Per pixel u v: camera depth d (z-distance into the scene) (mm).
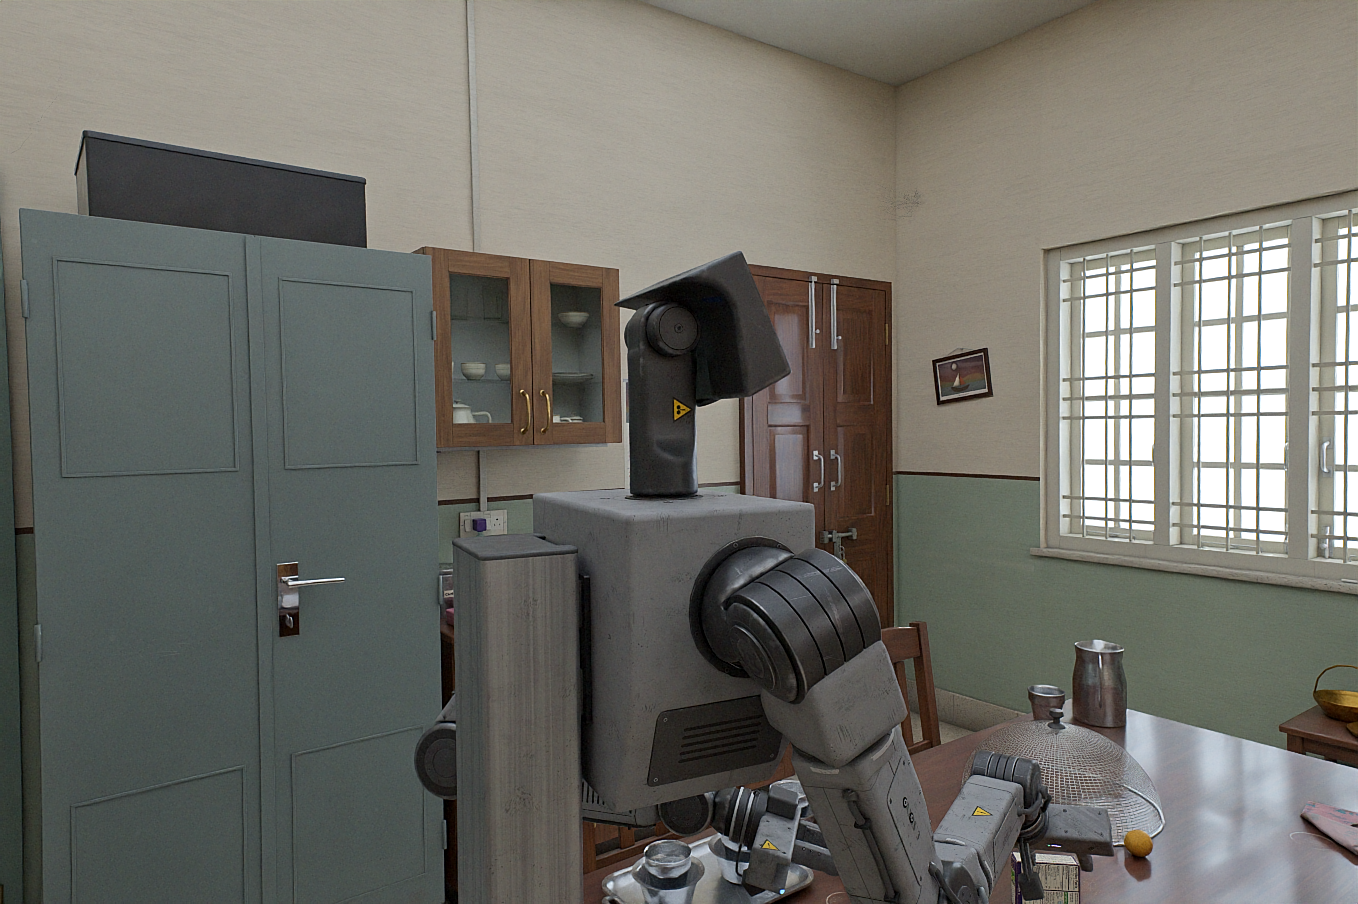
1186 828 1485
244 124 2610
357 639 2326
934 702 2286
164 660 2067
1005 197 3867
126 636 2022
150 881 2063
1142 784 1661
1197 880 1320
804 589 664
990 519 3973
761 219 3827
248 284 2154
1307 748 2696
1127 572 3483
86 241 1967
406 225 2897
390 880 2393
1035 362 3772
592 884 1318
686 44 3568
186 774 2100
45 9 2335
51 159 2343
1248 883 1313
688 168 3585
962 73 4030
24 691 2328
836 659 657
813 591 663
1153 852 1403
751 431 3764
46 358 1928
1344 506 2963
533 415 2863
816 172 4022
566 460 3268
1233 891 1291
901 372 4359
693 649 748
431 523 2440
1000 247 3893
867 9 3537
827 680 657
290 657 2229
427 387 2426
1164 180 3330
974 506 4039
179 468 2077
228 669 2147
